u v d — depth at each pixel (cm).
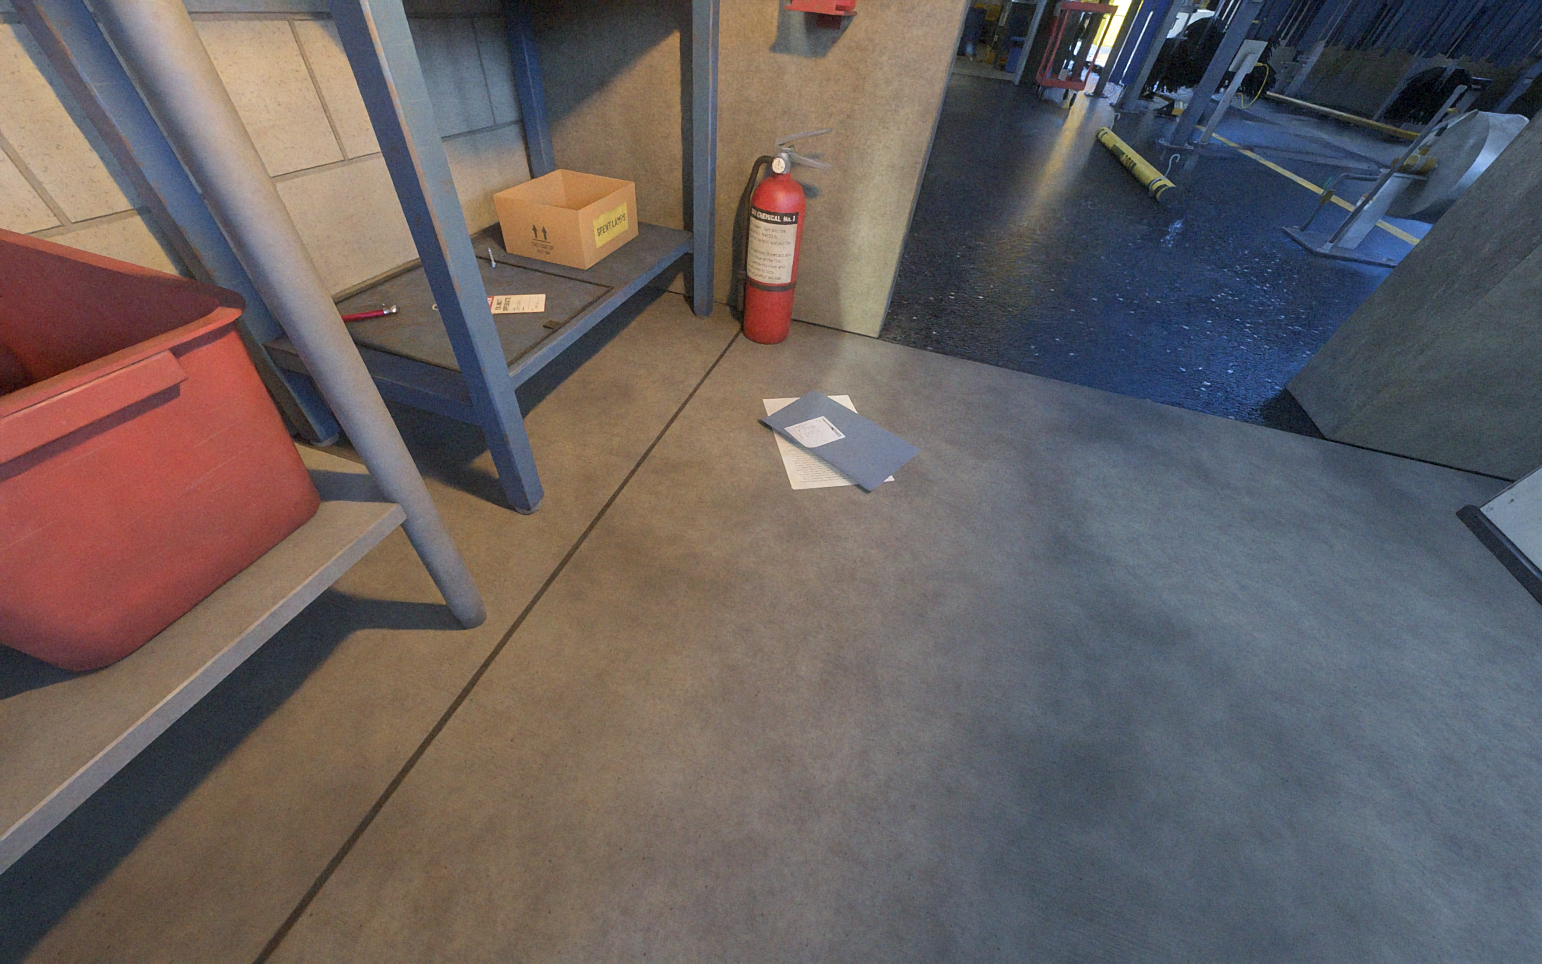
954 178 291.9
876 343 144.4
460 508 89.7
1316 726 72.9
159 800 56.5
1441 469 121.0
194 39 31.2
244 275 78.5
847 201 125.9
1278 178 365.7
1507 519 101.3
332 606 74.6
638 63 121.3
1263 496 108.8
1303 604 88.6
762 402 119.6
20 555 33.8
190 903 50.8
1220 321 174.0
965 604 83.3
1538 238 94.3
